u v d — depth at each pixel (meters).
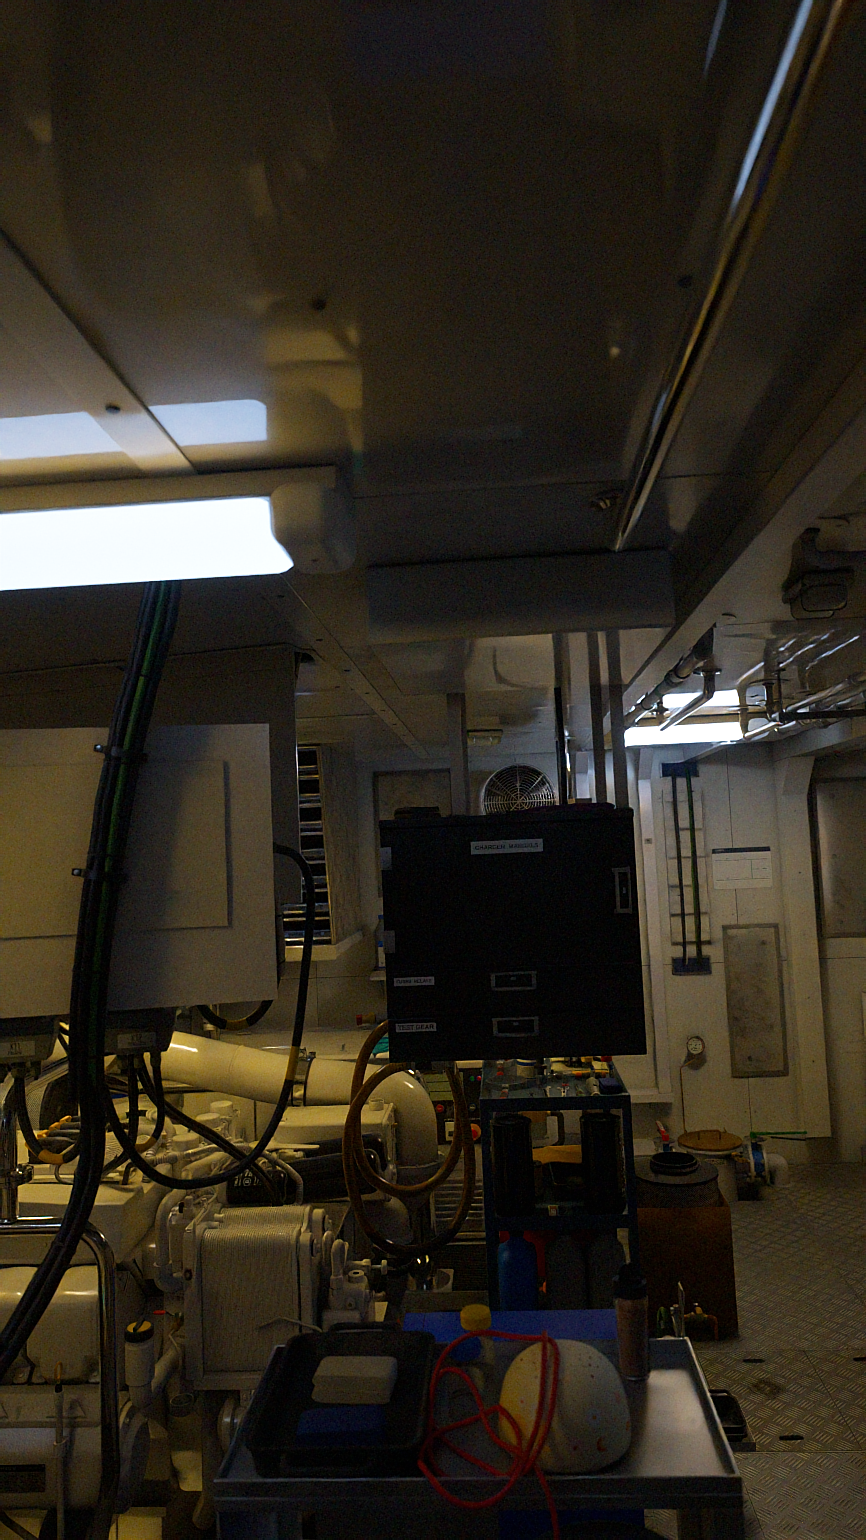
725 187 0.753
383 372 1.022
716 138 0.700
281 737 2.338
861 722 4.096
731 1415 2.735
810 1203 4.721
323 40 0.600
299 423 1.135
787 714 3.033
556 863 2.321
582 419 1.159
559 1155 3.743
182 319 0.904
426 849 2.342
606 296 0.898
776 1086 5.316
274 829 2.329
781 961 5.360
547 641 1.753
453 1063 2.810
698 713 4.051
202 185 0.725
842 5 0.487
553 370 1.035
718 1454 1.161
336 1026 5.479
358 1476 1.097
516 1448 1.132
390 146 0.693
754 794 5.432
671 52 0.621
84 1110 1.571
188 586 1.798
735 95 0.660
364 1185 3.211
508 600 1.693
